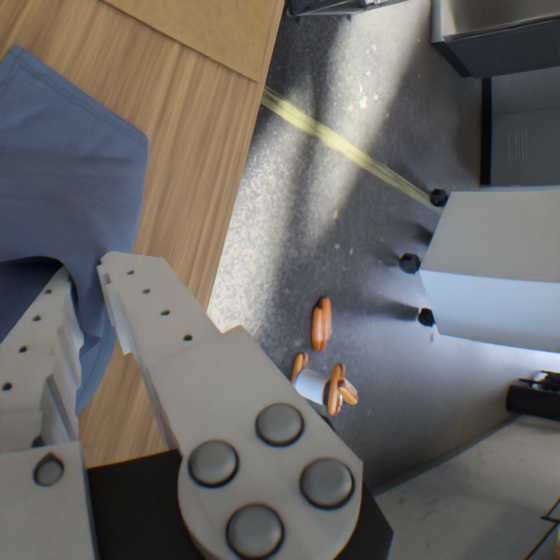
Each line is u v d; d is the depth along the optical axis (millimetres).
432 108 2190
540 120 2416
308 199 1369
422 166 1994
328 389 1074
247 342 61
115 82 215
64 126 183
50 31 196
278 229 1250
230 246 1115
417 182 1929
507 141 2512
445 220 1796
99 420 167
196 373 56
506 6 2028
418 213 1889
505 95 2672
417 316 1743
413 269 1638
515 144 2462
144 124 222
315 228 1367
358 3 1679
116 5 221
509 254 1444
